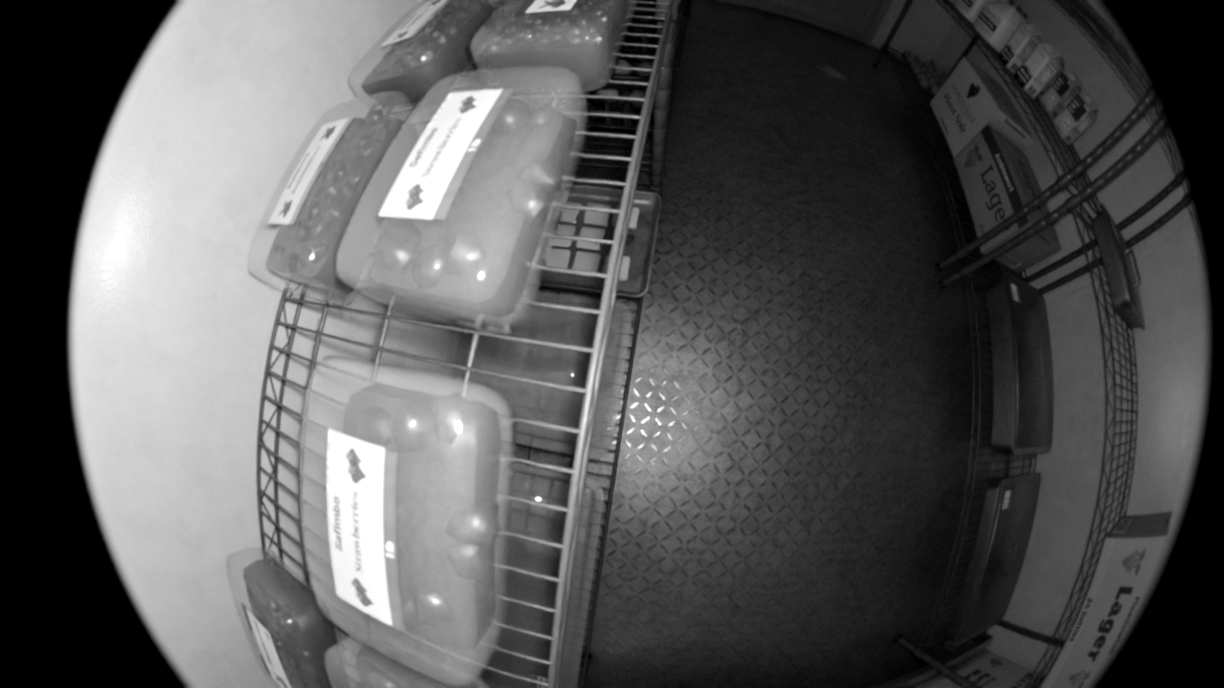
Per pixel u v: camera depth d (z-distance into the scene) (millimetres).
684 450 820
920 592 696
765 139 1029
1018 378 585
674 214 956
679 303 899
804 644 684
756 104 1071
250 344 208
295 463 271
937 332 886
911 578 712
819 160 1016
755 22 1233
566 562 195
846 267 927
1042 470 588
